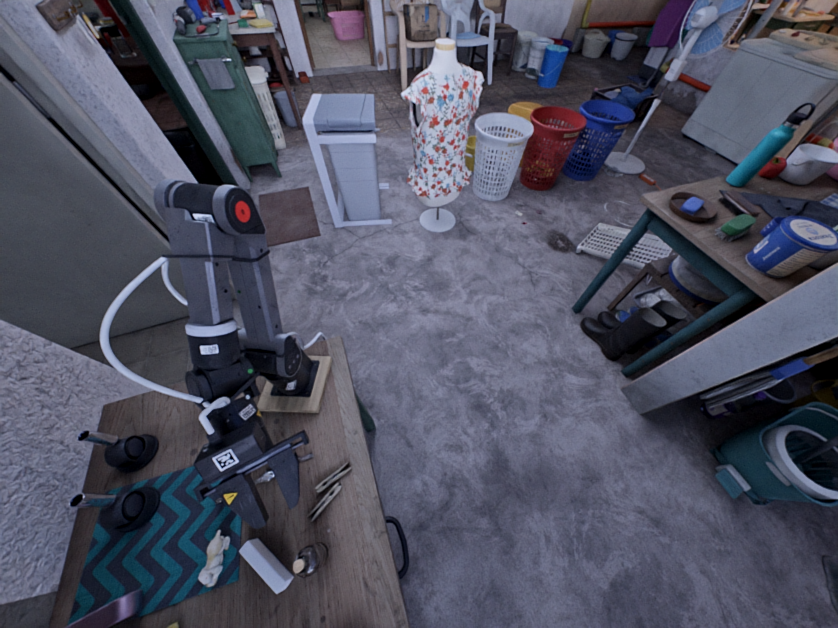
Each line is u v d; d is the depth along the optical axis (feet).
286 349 1.698
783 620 3.323
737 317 5.772
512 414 4.542
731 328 3.089
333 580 1.570
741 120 8.677
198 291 1.214
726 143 9.137
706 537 3.737
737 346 3.085
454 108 4.844
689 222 3.405
